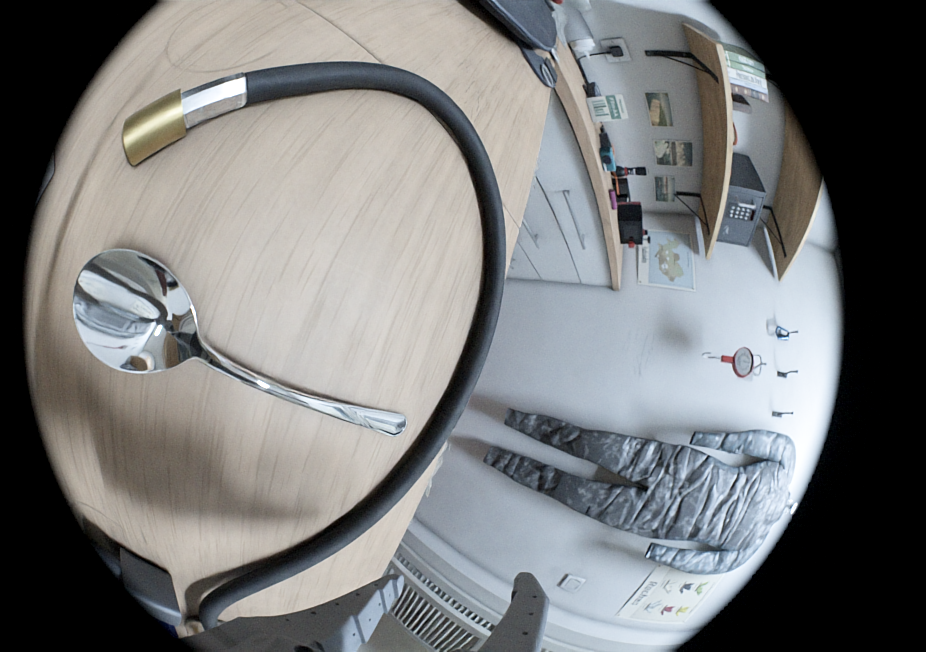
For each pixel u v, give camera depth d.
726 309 0.515
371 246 0.097
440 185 0.118
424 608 0.541
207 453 0.056
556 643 0.246
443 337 0.134
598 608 0.329
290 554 0.073
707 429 0.447
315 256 0.082
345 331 0.094
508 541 0.740
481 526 0.842
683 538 0.277
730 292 0.510
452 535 0.891
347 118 0.078
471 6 0.110
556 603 0.450
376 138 0.089
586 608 0.360
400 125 0.096
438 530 0.943
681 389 0.582
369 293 0.100
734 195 0.328
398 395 0.117
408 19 0.080
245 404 0.068
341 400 0.096
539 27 0.130
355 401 0.101
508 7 0.097
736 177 0.294
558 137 0.442
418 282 0.117
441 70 0.105
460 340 0.144
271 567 0.061
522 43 0.163
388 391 0.112
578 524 0.618
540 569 0.592
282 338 0.077
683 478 0.399
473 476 0.984
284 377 0.078
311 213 0.078
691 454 0.419
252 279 0.067
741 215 0.349
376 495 0.110
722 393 0.447
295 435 0.082
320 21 0.053
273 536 0.071
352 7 0.058
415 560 0.783
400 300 0.111
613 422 0.723
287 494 0.079
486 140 0.140
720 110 0.174
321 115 0.071
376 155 0.091
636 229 0.690
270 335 0.074
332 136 0.076
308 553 0.076
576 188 0.560
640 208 0.657
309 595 0.079
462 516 0.916
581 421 0.807
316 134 0.072
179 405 0.050
